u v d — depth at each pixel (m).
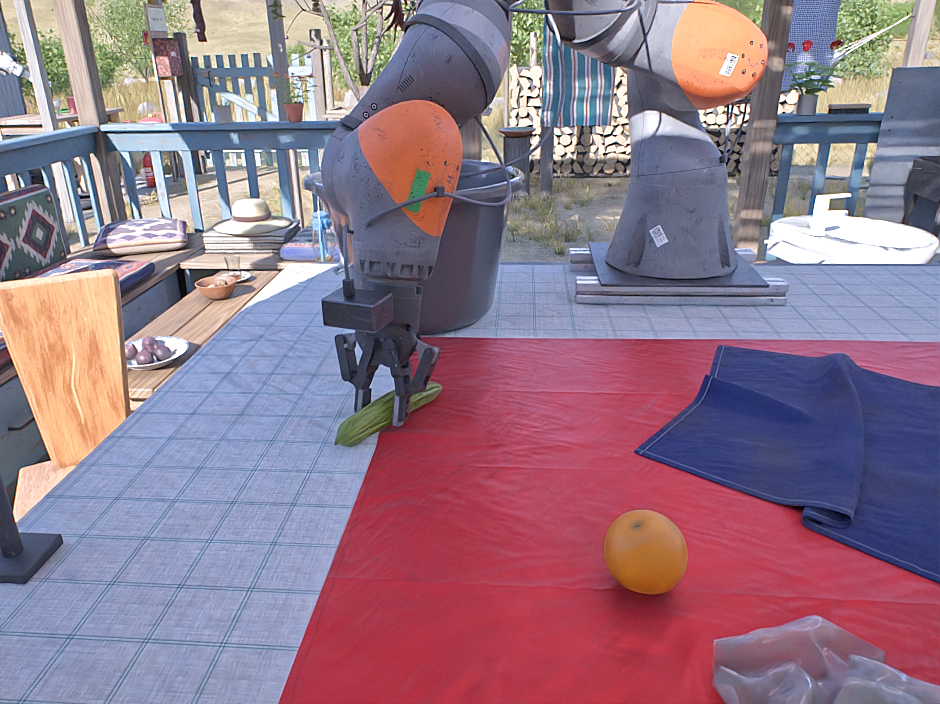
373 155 0.804
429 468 0.822
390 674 0.555
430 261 0.856
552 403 0.963
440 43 0.865
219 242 3.322
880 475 0.783
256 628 0.603
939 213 3.055
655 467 0.814
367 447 0.870
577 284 1.309
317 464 0.837
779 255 2.561
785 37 3.162
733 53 1.135
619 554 0.608
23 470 1.538
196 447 0.879
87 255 3.373
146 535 0.722
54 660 0.577
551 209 5.935
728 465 0.811
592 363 1.078
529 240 5.032
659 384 1.008
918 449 0.834
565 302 1.334
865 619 0.597
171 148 3.643
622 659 0.564
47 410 1.507
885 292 1.344
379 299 0.793
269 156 7.916
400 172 0.801
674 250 1.283
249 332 1.229
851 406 0.893
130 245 3.308
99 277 1.496
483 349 1.137
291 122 3.520
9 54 5.658
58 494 0.793
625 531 0.615
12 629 0.609
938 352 1.087
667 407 0.945
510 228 4.914
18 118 5.859
